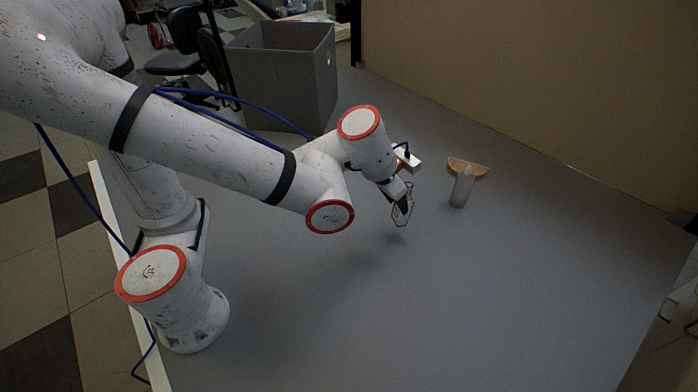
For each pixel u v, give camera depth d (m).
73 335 1.425
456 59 1.203
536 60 0.981
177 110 0.348
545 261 0.784
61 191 2.123
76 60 0.298
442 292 0.727
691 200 0.839
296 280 0.755
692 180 0.818
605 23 0.811
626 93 0.843
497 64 1.085
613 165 0.947
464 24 1.113
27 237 1.839
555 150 1.064
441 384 0.592
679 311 0.960
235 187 0.401
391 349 0.638
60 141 2.558
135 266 0.544
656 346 0.924
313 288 0.739
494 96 1.150
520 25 0.971
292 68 1.023
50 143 0.392
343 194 0.468
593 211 0.903
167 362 0.626
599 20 0.817
